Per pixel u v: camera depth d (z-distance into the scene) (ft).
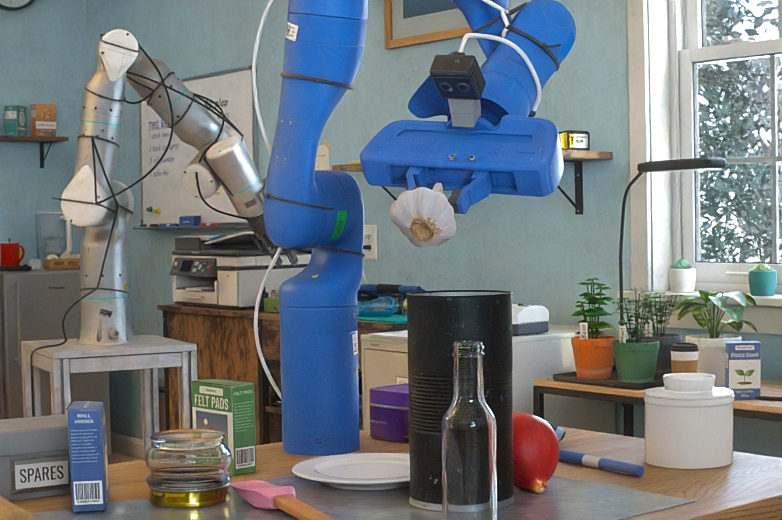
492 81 4.423
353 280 5.106
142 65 11.164
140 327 18.846
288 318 5.086
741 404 9.282
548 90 12.473
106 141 10.915
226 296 14.244
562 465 4.775
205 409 4.756
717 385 10.157
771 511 4.125
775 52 10.839
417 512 4.028
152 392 12.065
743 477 4.462
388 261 14.428
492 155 4.183
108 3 19.303
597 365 10.681
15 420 4.483
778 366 10.586
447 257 13.678
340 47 4.903
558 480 4.482
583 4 12.079
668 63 11.658
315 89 4.918
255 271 14.217
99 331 11.140
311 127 4.940
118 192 10.916
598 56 11.967
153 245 18.458
